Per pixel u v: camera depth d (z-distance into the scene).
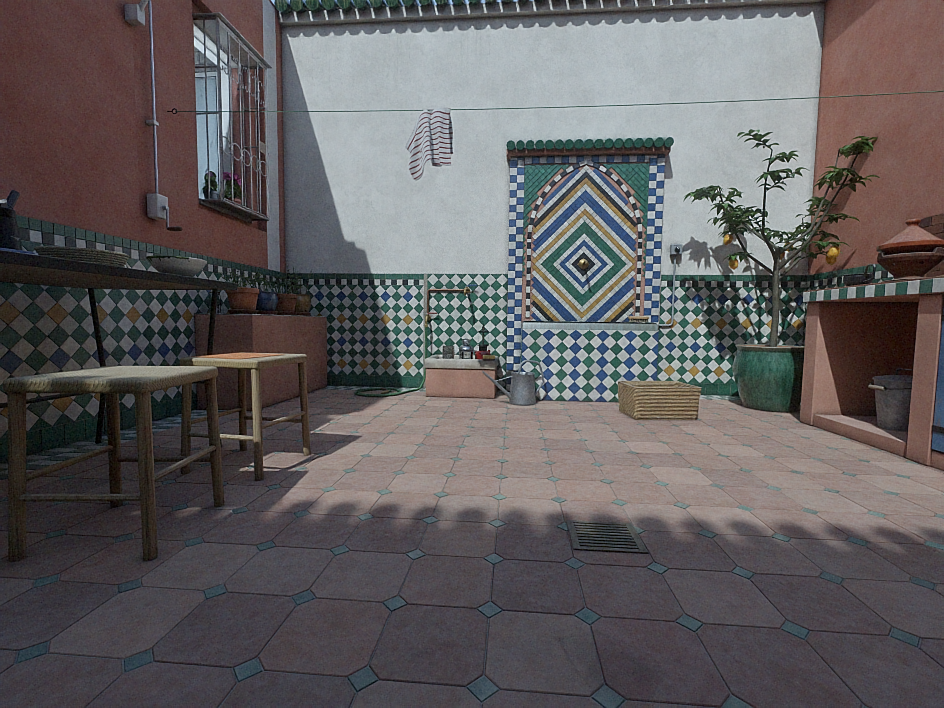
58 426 2.010
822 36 3.493
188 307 2.799
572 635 0.842
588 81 3.661
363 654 0.787
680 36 3.579
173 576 1.018
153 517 1.087
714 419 2.787
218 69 2.912
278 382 3.136
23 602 0.918
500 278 3.827
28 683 0.716
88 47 2.124
